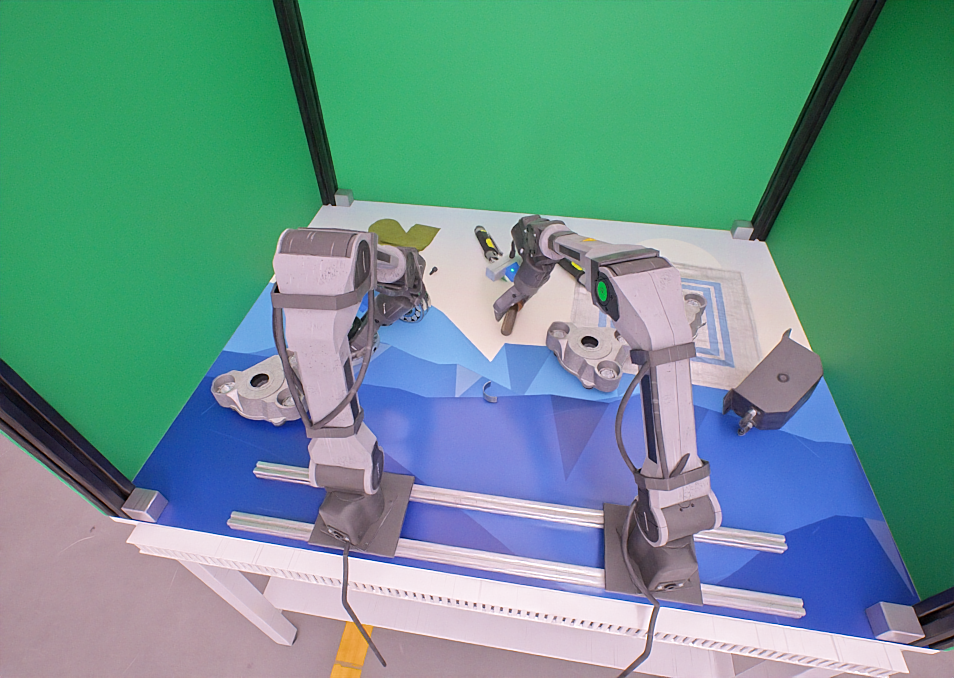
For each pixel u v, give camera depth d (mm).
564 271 1177
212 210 923
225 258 979
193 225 877
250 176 1031
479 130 1207
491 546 727
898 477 735
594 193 1280
